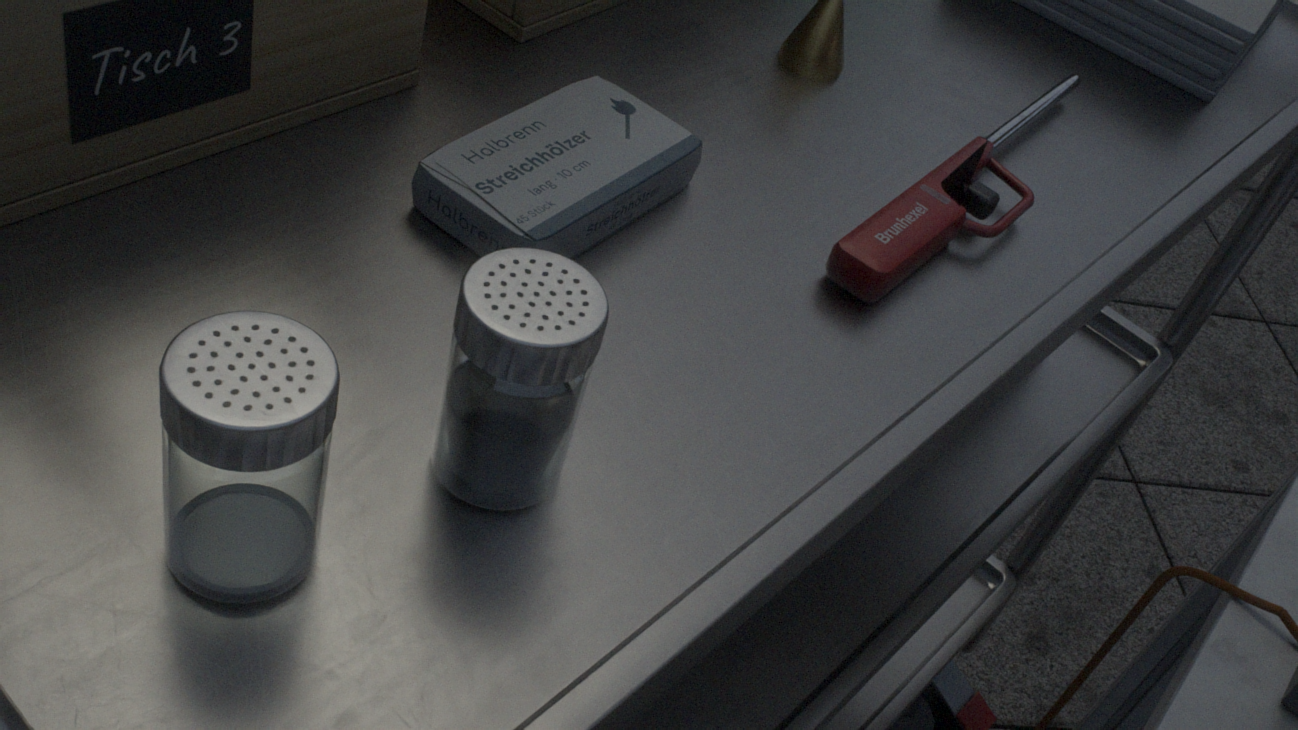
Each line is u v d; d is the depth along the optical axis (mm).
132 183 477
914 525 877
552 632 385
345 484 405
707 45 652
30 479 378
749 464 454
